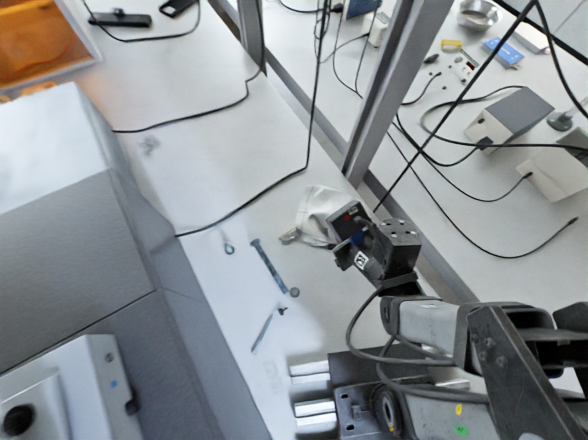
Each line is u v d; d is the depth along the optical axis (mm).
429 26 369
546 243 640
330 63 874
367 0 935
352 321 360
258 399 510
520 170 708
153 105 793
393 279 409
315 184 696
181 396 299
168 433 286
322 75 852
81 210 385
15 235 369
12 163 519
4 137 542
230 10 1038
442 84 845
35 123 557
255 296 584
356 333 558
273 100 808
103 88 816
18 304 334
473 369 221
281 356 539
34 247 362
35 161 521
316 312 573
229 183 693
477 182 706
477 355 200
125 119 770
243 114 784
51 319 328
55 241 366
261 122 774
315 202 659
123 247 364
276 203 673
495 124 679
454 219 663
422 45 397
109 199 392
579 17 1969
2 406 238
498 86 845
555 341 176
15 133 547
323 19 414
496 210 675
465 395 207
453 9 998
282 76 919
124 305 335
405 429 355
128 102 796
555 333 191
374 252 438
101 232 372
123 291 342
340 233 464
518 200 687
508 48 890
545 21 556
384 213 1261
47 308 332
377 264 456
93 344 278
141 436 280
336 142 814
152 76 839
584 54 2036
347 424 459
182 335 326
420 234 658
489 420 205
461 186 701
